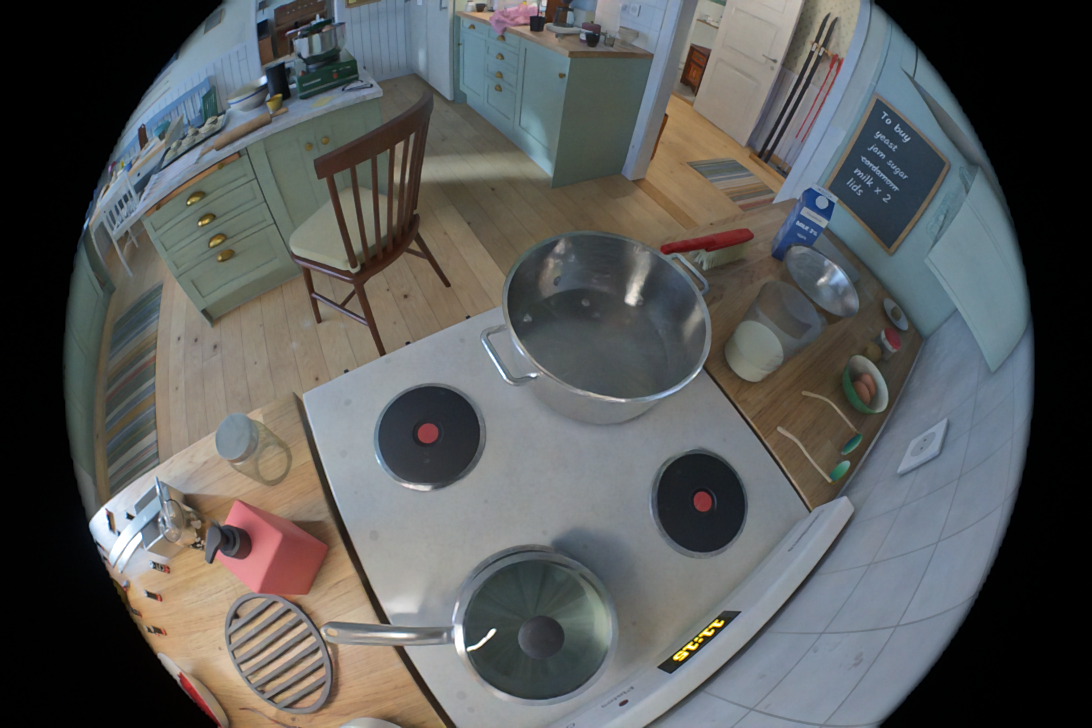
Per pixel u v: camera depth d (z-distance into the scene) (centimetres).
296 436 48.5
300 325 160.8
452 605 40.7
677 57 171.8
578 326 62.0
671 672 31.4
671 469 51.9
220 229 121.7
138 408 122.4
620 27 166.1
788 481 54.4
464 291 180.3
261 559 29.0
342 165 79.3
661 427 56.0
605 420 52.1
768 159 294.7
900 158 62.5
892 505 33.8
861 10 58.3
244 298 162.0
